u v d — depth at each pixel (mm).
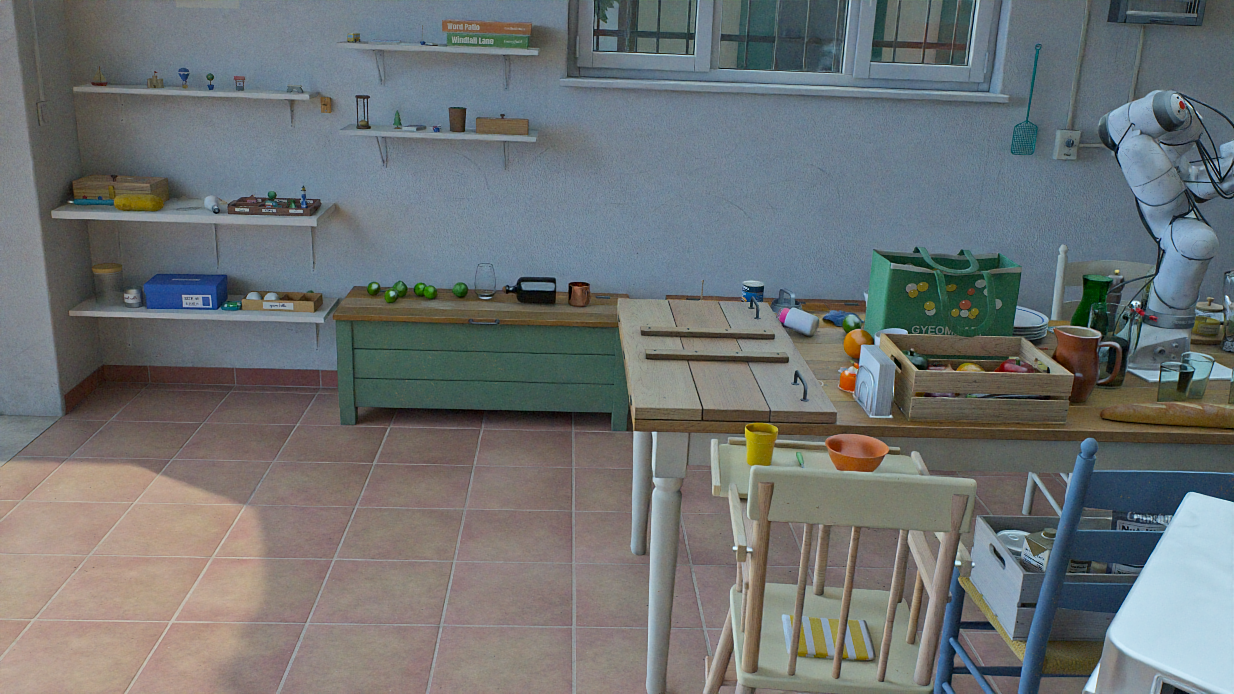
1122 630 1272
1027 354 2704
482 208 4556
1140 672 1224
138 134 4411
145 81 4349
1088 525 2430
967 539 3632
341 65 4360
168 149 4433
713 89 4385
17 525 3464
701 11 4410
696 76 4509
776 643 1970
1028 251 4703
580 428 4430
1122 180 4624
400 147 4467
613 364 4333
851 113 4495
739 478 2173
